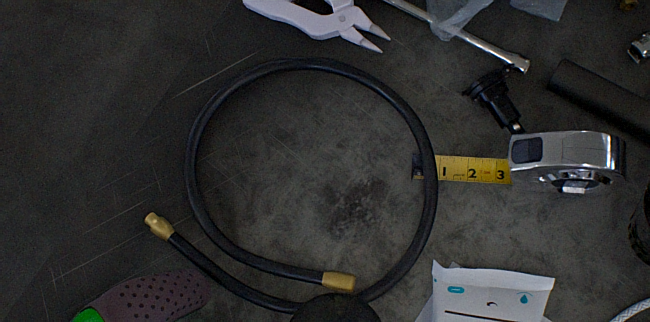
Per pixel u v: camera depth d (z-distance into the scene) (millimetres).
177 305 792
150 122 919
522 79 878
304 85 907
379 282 831
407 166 870
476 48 883
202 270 860
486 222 844
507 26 896
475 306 801
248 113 907
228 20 939
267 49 924
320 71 909
